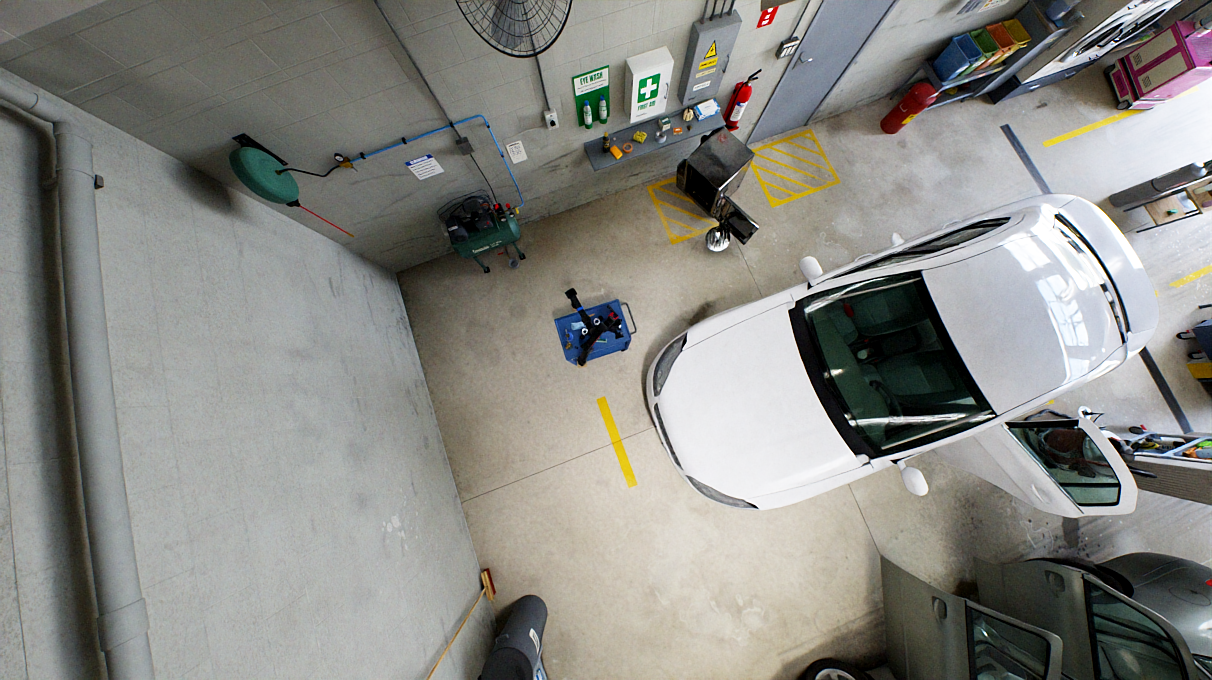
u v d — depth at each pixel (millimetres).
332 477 1976
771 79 2859
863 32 2701
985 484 3118
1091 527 3030
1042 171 3633
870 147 3716
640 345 3404
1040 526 3044
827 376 2312
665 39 2147
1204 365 3137
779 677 2898
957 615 2122
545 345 3424
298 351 2065
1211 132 3683
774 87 2973
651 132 2829
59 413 1058
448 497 3036
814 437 2296
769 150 3732
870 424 2267
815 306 2452
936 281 2021
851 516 3101
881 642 2923
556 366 3387
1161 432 3152
